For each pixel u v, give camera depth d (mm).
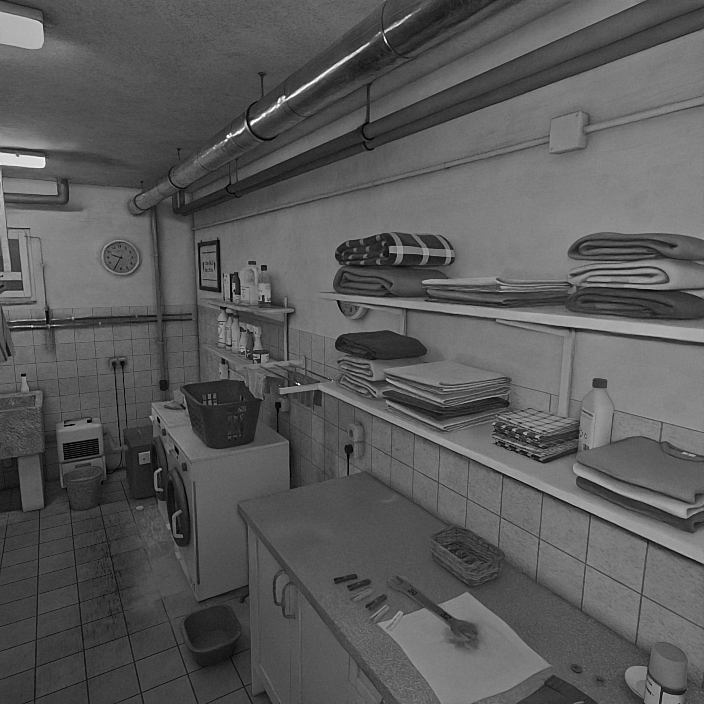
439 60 1609
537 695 1065
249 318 3474
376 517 1865
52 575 2953
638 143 1141
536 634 1272
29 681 2198
